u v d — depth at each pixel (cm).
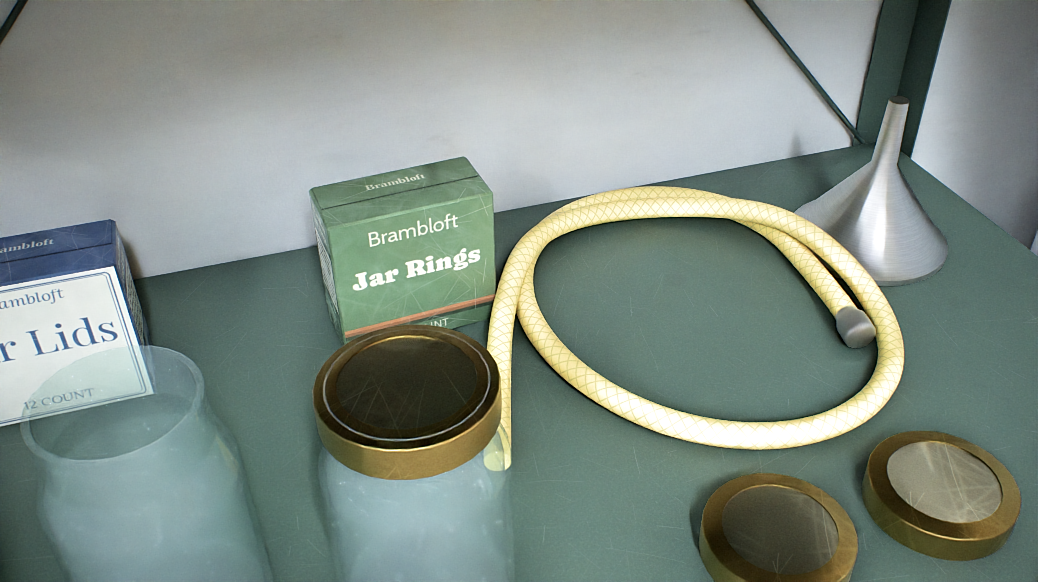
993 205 88.7
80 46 56.2
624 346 59.1
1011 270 64.9
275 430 53.7
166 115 60.0
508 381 55.0
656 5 66.4
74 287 50.6
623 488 50.3
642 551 47.1
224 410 55.0
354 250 54.5
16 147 58.3
